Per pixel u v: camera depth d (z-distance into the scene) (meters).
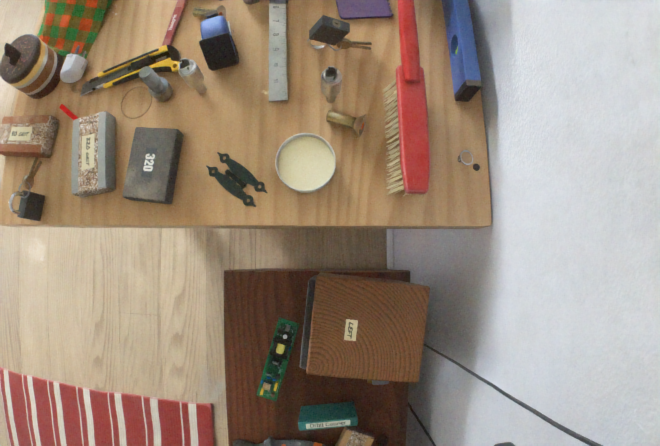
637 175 0.221
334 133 0.498
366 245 1.343
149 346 1.298
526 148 0.393
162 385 1.282
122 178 0.490
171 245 1.339
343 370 0.509
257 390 0.730
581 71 0.278
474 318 0.548
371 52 0.512
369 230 1.349
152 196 0.463
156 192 0.463
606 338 0.250
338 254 1.339
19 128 0.471
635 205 0.224
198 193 0.489
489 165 0.500
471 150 0.497
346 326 0.515
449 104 0.504
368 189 0.490
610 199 0.254
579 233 0.297
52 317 1.303
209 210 0.486
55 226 0.502
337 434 0.721
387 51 0.512
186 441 1.253
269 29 0.504
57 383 1.263
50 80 0.487
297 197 0.489
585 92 0.276
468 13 0.465
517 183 0.419
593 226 0.277
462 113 0.503
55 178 0.490
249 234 1.345
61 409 1.255
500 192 0.467
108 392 1.264
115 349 1.294
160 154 0.468
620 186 0.241
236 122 0.499
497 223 0.477
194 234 1.343
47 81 0.482
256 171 0.492
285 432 0.721
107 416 1.257
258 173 0.492
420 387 0.850
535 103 0.365
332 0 0.521
